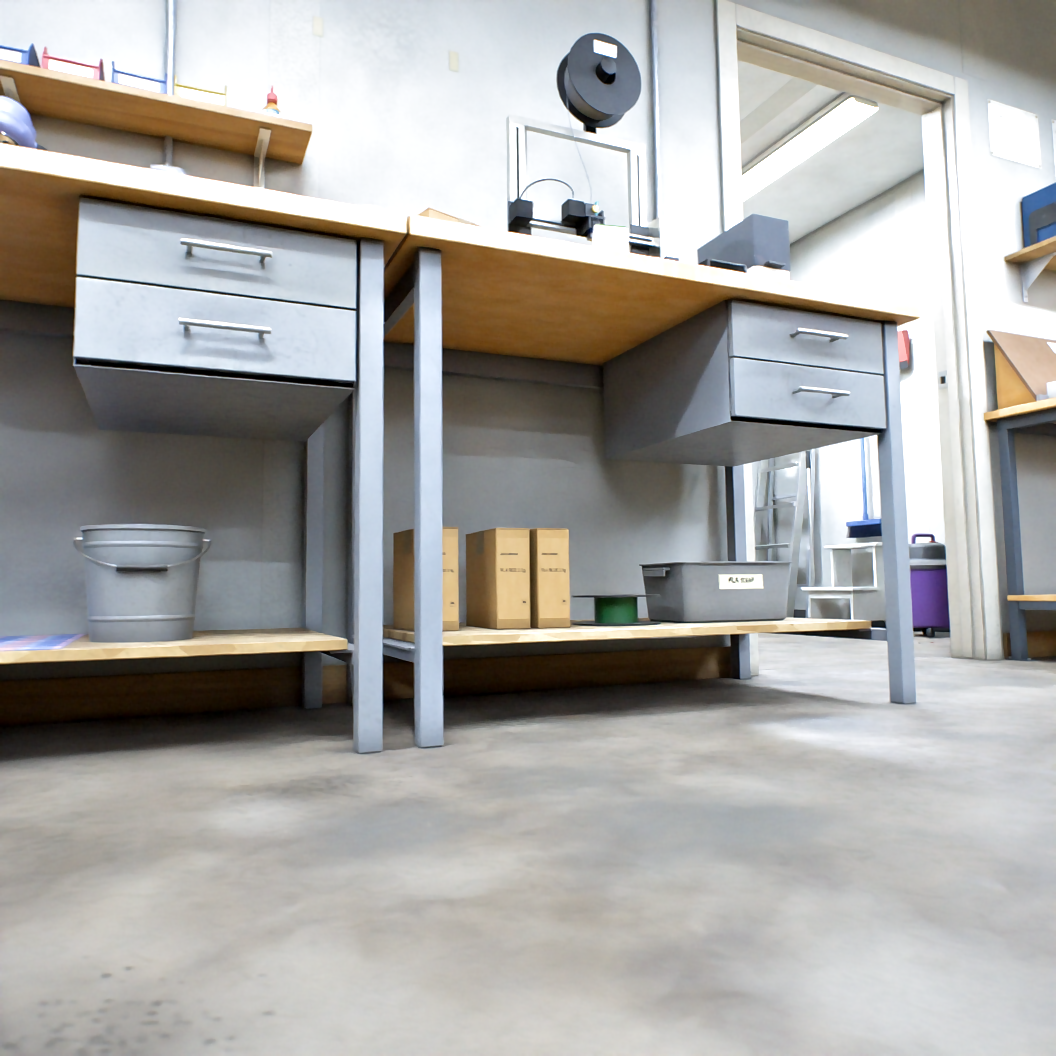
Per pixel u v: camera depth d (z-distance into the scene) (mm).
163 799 1059
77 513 1769
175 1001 535
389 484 2048
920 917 655
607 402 2199
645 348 2029
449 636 1497
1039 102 3205
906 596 1845
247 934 638
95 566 1420
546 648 2181
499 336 1977
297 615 1933
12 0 1801
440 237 1425
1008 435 2866
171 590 1447
